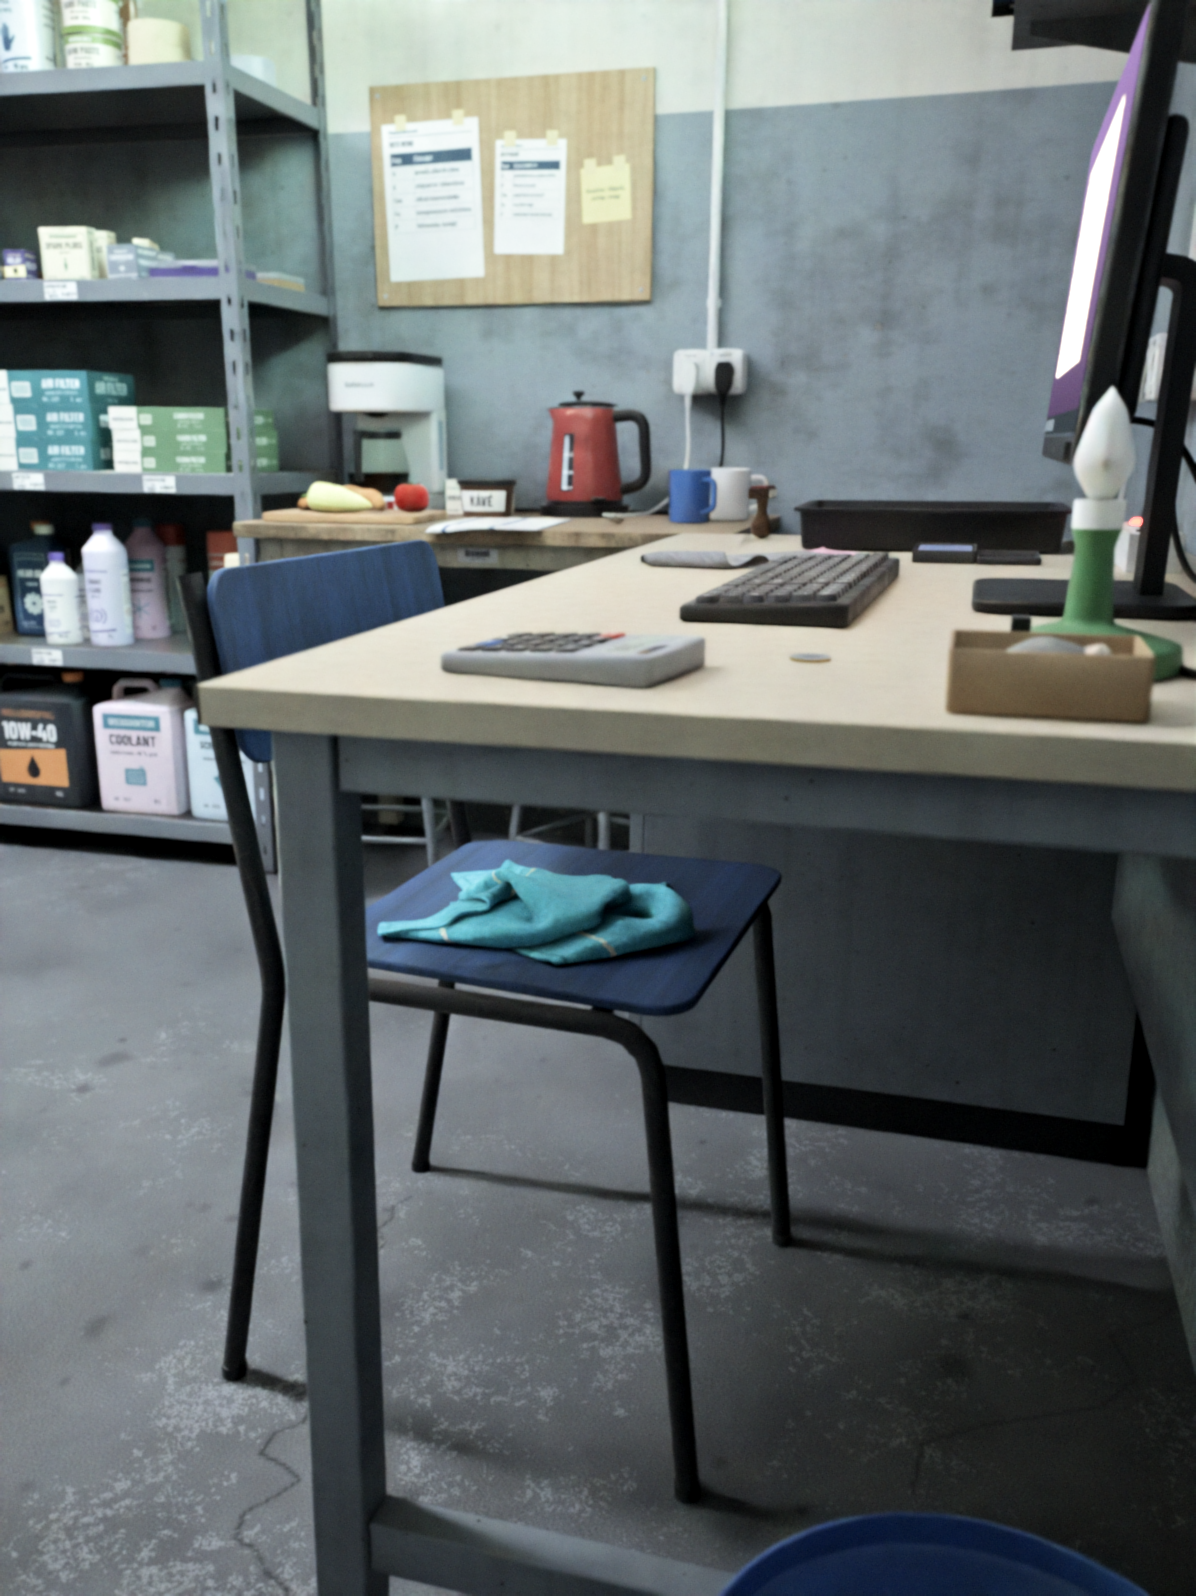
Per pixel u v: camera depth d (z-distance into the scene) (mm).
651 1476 1206
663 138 2673
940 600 1225
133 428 2726
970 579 1407
